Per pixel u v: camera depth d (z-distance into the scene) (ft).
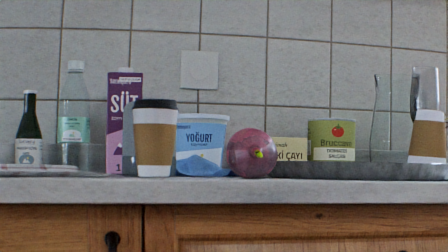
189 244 2.899
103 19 4.481
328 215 3.079
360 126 5.154
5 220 2.605
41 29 4.337
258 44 4.862
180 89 4.689
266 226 2.985
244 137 3.124
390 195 3.055
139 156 3.010
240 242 2.975
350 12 5.088
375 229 3.159
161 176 3.035
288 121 4.964
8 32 4.258
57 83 4.397
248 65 4.845
